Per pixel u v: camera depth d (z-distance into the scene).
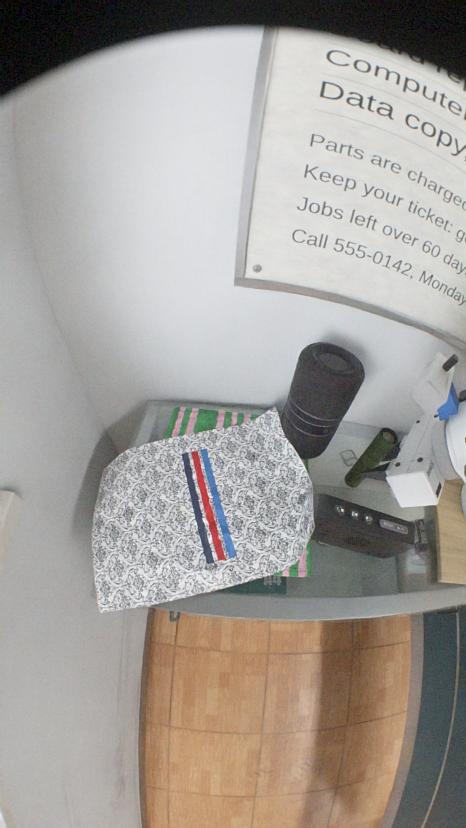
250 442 0.387
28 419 0.278
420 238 0.157
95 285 0.241
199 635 0.982
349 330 0.298
